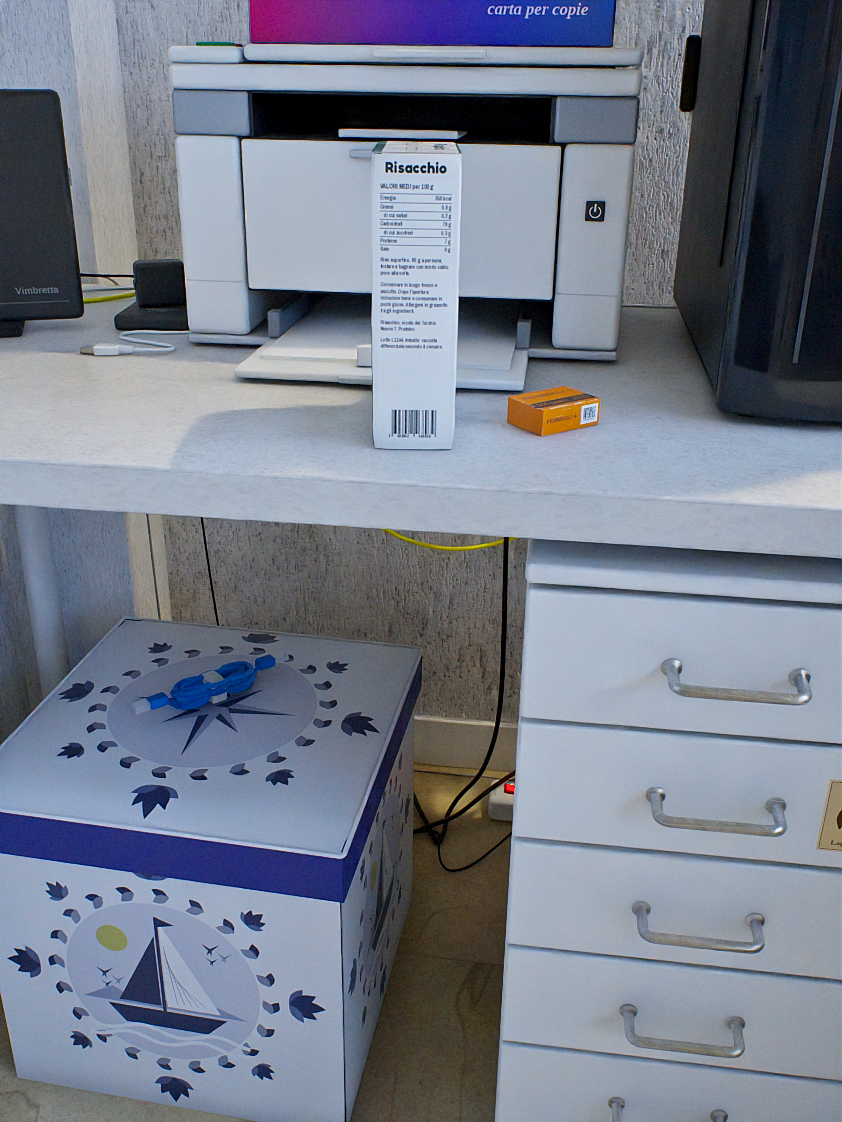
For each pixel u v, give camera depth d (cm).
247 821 94.6
